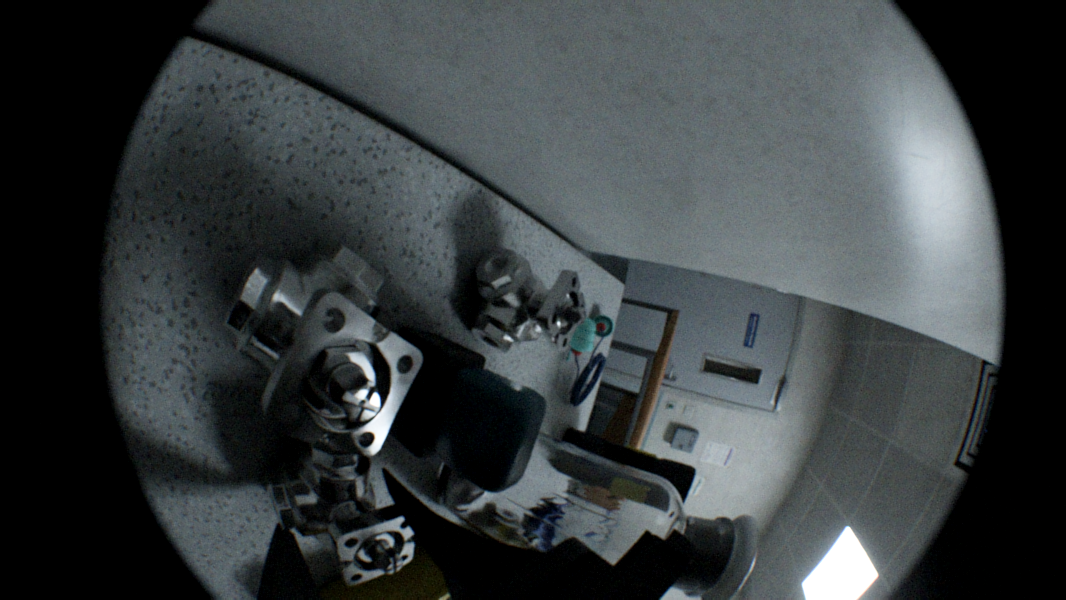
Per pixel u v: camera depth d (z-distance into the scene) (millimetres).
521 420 92
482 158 152
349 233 92
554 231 302
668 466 316
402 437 106
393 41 56
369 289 80
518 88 83
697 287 2279
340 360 54
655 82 65
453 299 154
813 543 794
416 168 112
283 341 52
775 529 1401
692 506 1967
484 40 59
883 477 512
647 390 940
